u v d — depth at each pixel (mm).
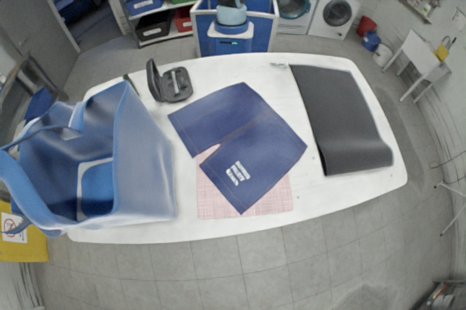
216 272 1010
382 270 973
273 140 481
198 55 1213
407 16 1090
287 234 1099
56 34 1103
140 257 1014
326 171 448
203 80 559
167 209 348
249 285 984
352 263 1016
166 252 1039
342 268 1008
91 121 333
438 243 981
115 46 1750
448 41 604
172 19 1806
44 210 124
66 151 378
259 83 559
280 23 1645
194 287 969
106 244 1020
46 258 841
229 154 469
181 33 1666
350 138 489
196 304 926
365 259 1019
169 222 414
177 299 931
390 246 1038
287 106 532
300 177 460
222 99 529
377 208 1151
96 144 411
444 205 1129
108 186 431
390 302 848
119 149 212
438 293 569
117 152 206
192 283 978
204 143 479
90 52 1762
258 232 1102
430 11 624
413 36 944
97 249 998
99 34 1943
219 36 827
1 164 76
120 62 1618
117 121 219
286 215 427
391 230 1084
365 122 515
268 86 556
